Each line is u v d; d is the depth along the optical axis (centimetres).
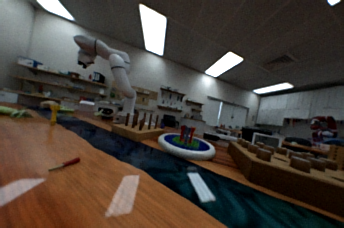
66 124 34.2
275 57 218.3
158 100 299.8
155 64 289.2
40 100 200.5
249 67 270.1
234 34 181.9
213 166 22.0
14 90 180.8
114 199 10.1
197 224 9.1
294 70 249.5
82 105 81.9
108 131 35.0
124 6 167.3
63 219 7.7
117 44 253.8
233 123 423.7
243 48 209.9
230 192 14.4
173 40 222.8
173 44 235.3
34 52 205.5
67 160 14.9
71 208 8.5
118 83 50.7
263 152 18.9
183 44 229.5
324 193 14.2
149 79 286.6
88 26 226.7
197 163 22.0
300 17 138.6
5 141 17.0
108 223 8.0
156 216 9.2
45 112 48.5
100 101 211.4
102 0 164.0
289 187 15.8
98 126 39.6
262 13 142.0
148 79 285.7
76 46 227.2
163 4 153.5
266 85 354.7
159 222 8.7
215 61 270.7
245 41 192.3
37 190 9.6
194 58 274.2
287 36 168.1
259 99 457.2
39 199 8.8
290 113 345.2
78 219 7.9
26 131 22.6
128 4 162.9
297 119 329.1
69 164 13.8
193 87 336.9
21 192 9.1
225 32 181.2
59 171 12.5
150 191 11.9
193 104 341.7
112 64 49.4
